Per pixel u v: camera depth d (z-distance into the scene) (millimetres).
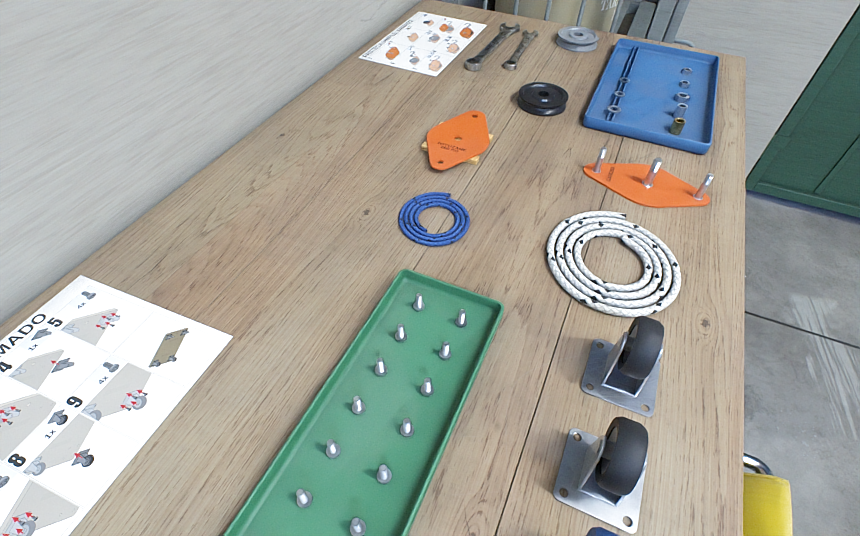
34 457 357
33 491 341
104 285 469
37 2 387
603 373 410
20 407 383
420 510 337
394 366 409
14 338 426
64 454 358
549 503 341
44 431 370
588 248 515
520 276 486
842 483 1175
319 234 523
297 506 334
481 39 873
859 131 1598
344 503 335
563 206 561
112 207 508
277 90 687
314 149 631
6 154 402
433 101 720
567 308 460
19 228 430
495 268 493
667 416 387
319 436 367
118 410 382
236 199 560
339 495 339
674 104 717
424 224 536
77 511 332
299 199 562
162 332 433
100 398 389
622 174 600
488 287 476
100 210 496
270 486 341
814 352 1430
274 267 489
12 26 377
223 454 361
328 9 734
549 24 925
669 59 820
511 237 524
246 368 410
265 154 622
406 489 342
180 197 561
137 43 474
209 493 342
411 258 501
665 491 348
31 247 445
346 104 710
